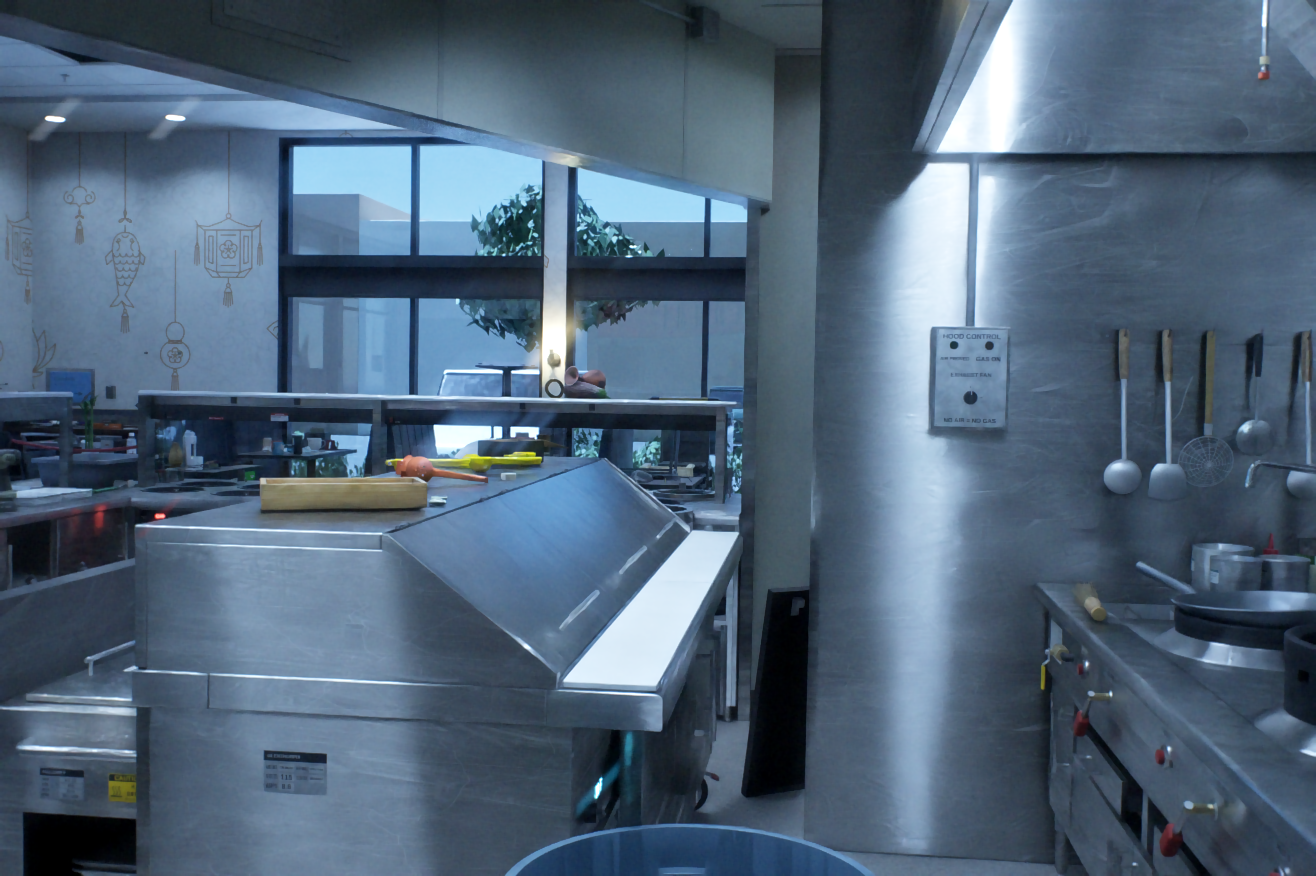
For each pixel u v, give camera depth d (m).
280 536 2.136
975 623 3.814
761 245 5.339
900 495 3.825
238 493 5.964
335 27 3.298
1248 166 3.672
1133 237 3.717
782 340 5.344
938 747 3.841
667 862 2.045
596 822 2.215
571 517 3.195
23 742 2.685
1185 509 3.729
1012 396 3.775
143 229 11.596
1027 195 3.748
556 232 11.147
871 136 3.795
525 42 3.904
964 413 3.734
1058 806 3.592
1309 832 1.662
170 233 11.567
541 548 2.743
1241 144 3.576
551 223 11.149
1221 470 3.713
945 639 3.826
